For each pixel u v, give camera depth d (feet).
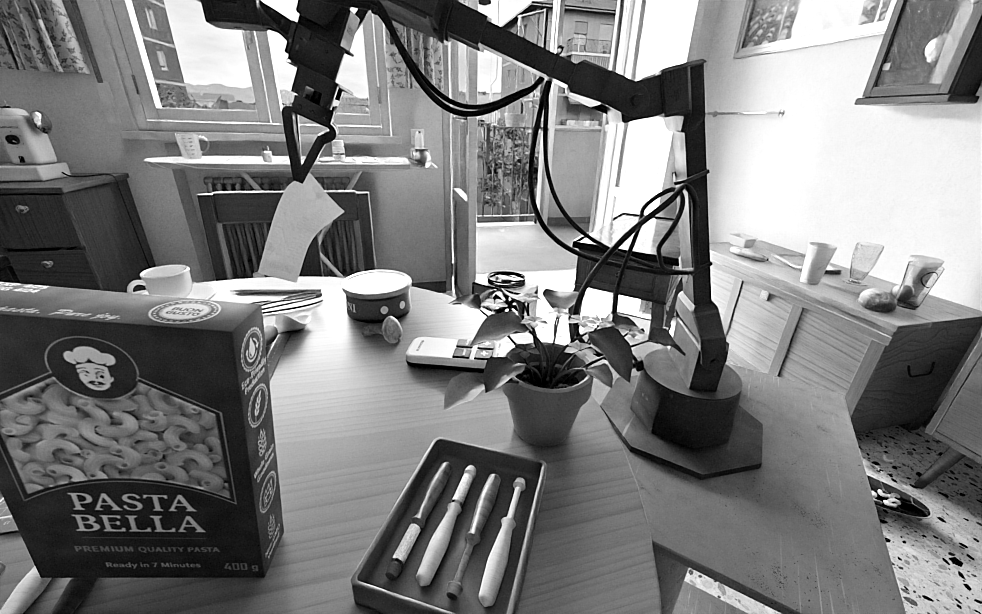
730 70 7.724
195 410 0.723
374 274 2.257
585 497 1.138
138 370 0.682
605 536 1.032
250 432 0.773
